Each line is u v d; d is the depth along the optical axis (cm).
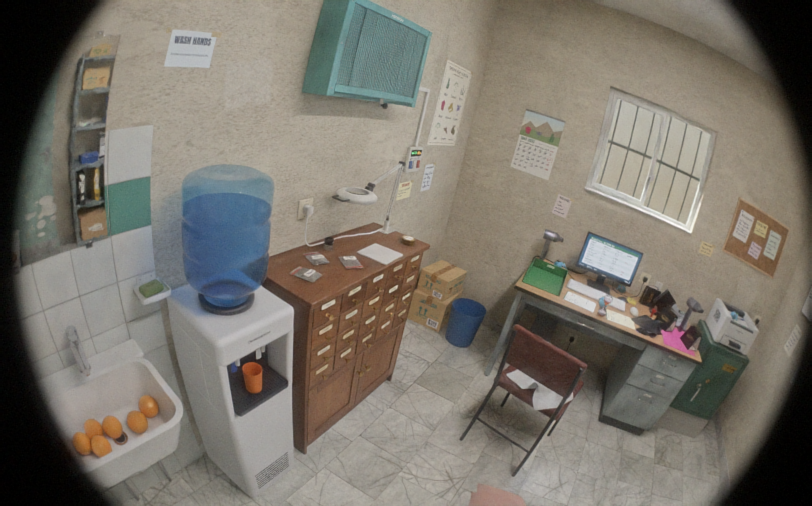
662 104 197.1
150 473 101.0
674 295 223.2
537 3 218.8
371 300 158.4
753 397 160.3
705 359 179.3
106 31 49.3
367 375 188.4
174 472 115.3
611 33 199.8
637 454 180.3
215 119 96.0
